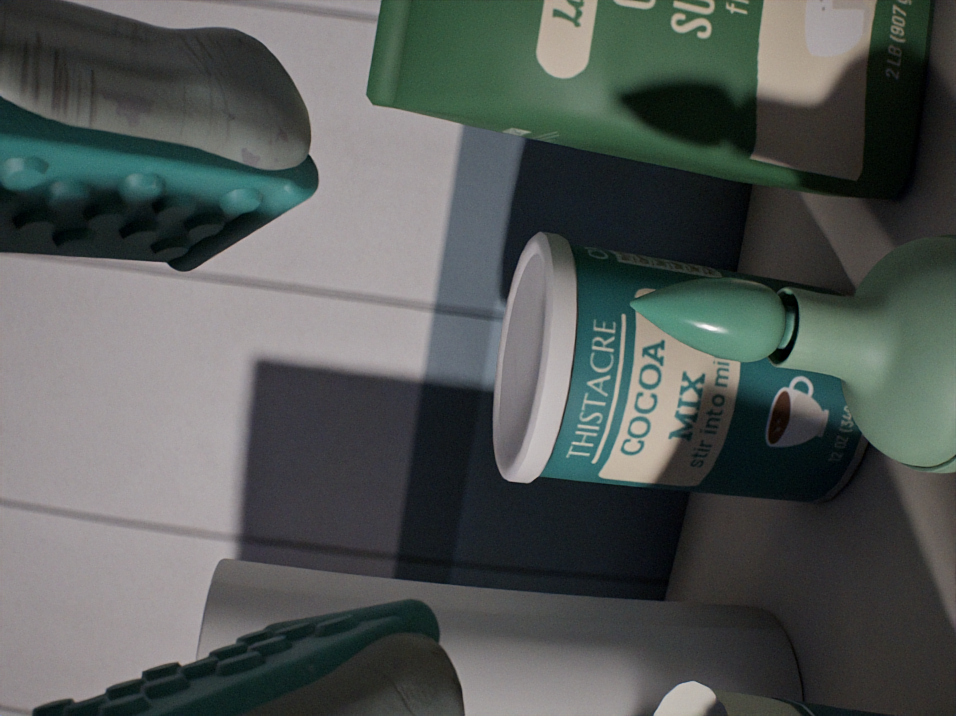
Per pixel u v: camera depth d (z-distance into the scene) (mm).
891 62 300
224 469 465
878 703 287
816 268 382
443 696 57
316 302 453
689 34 290
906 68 301
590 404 306
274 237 444
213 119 56
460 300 461
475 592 363
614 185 458
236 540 474
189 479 464
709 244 470
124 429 455
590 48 289
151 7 412
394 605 59
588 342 304
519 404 336
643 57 290
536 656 330
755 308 210
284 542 477
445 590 360
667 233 466
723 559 435
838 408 318
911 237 311
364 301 456
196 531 471
